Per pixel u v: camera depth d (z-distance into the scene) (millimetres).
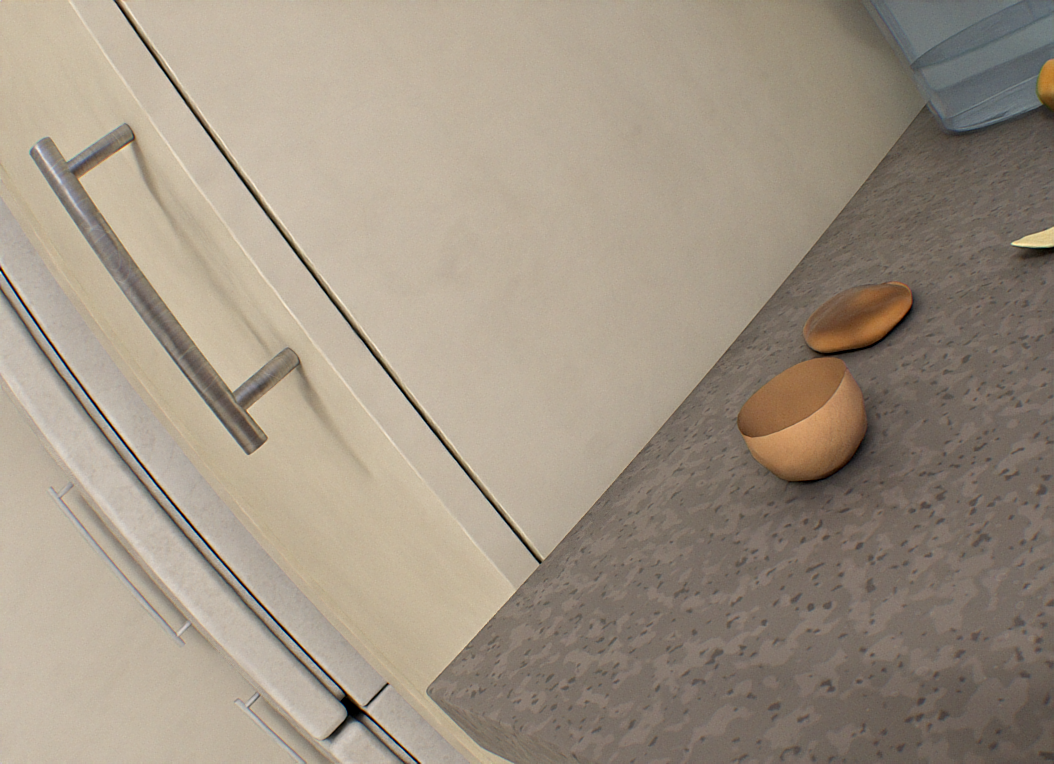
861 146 551
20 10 351
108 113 327
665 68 453
